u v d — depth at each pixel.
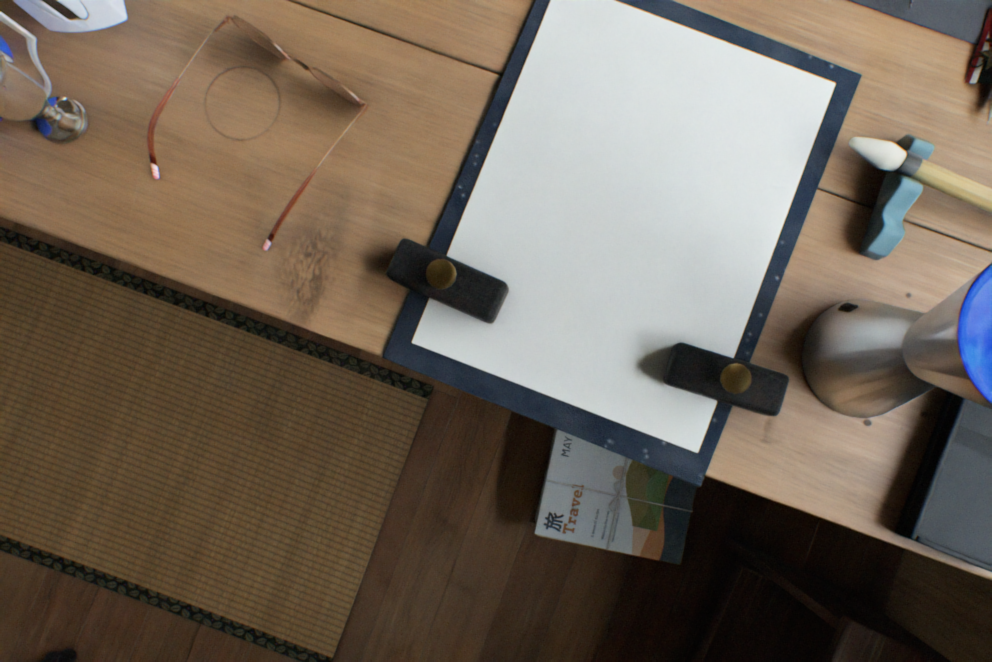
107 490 1.108
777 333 0.403
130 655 1.102
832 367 0.373
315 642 1.097
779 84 0.406
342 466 1.111
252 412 1.115
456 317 0.399
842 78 0.407
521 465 1.115
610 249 0.401
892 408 0.378
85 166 0.407
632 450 0.397
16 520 1.106
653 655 1.101
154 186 0.407
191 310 1.122
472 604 1.105
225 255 0.405
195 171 0.407
